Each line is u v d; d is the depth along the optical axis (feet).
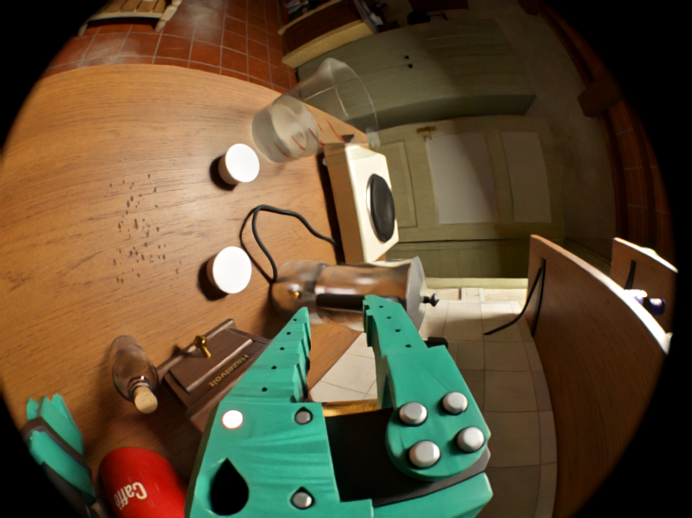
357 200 1.298
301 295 0.902
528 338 1.108
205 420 0.380
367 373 1.300
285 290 0.947
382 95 4.137
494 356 1.100
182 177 0.624
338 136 0.729
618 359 0.173
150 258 0.552
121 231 0.461
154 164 0.525
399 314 0.295
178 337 0.627
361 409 0.396
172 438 0.521
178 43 1.990
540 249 1.048
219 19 2.429
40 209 0.192
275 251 1.026
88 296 0.366
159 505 0.198
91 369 0.338
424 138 4.709
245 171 0.766
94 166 0.339
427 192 5.114
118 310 0.452
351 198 1.300
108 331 0.415
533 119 2.822
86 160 0.307
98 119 0.293
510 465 0.413
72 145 0.242
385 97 4.123
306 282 0.917
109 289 0.430
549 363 0.739
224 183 0.778
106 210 0.408
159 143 0.522
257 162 0.811
